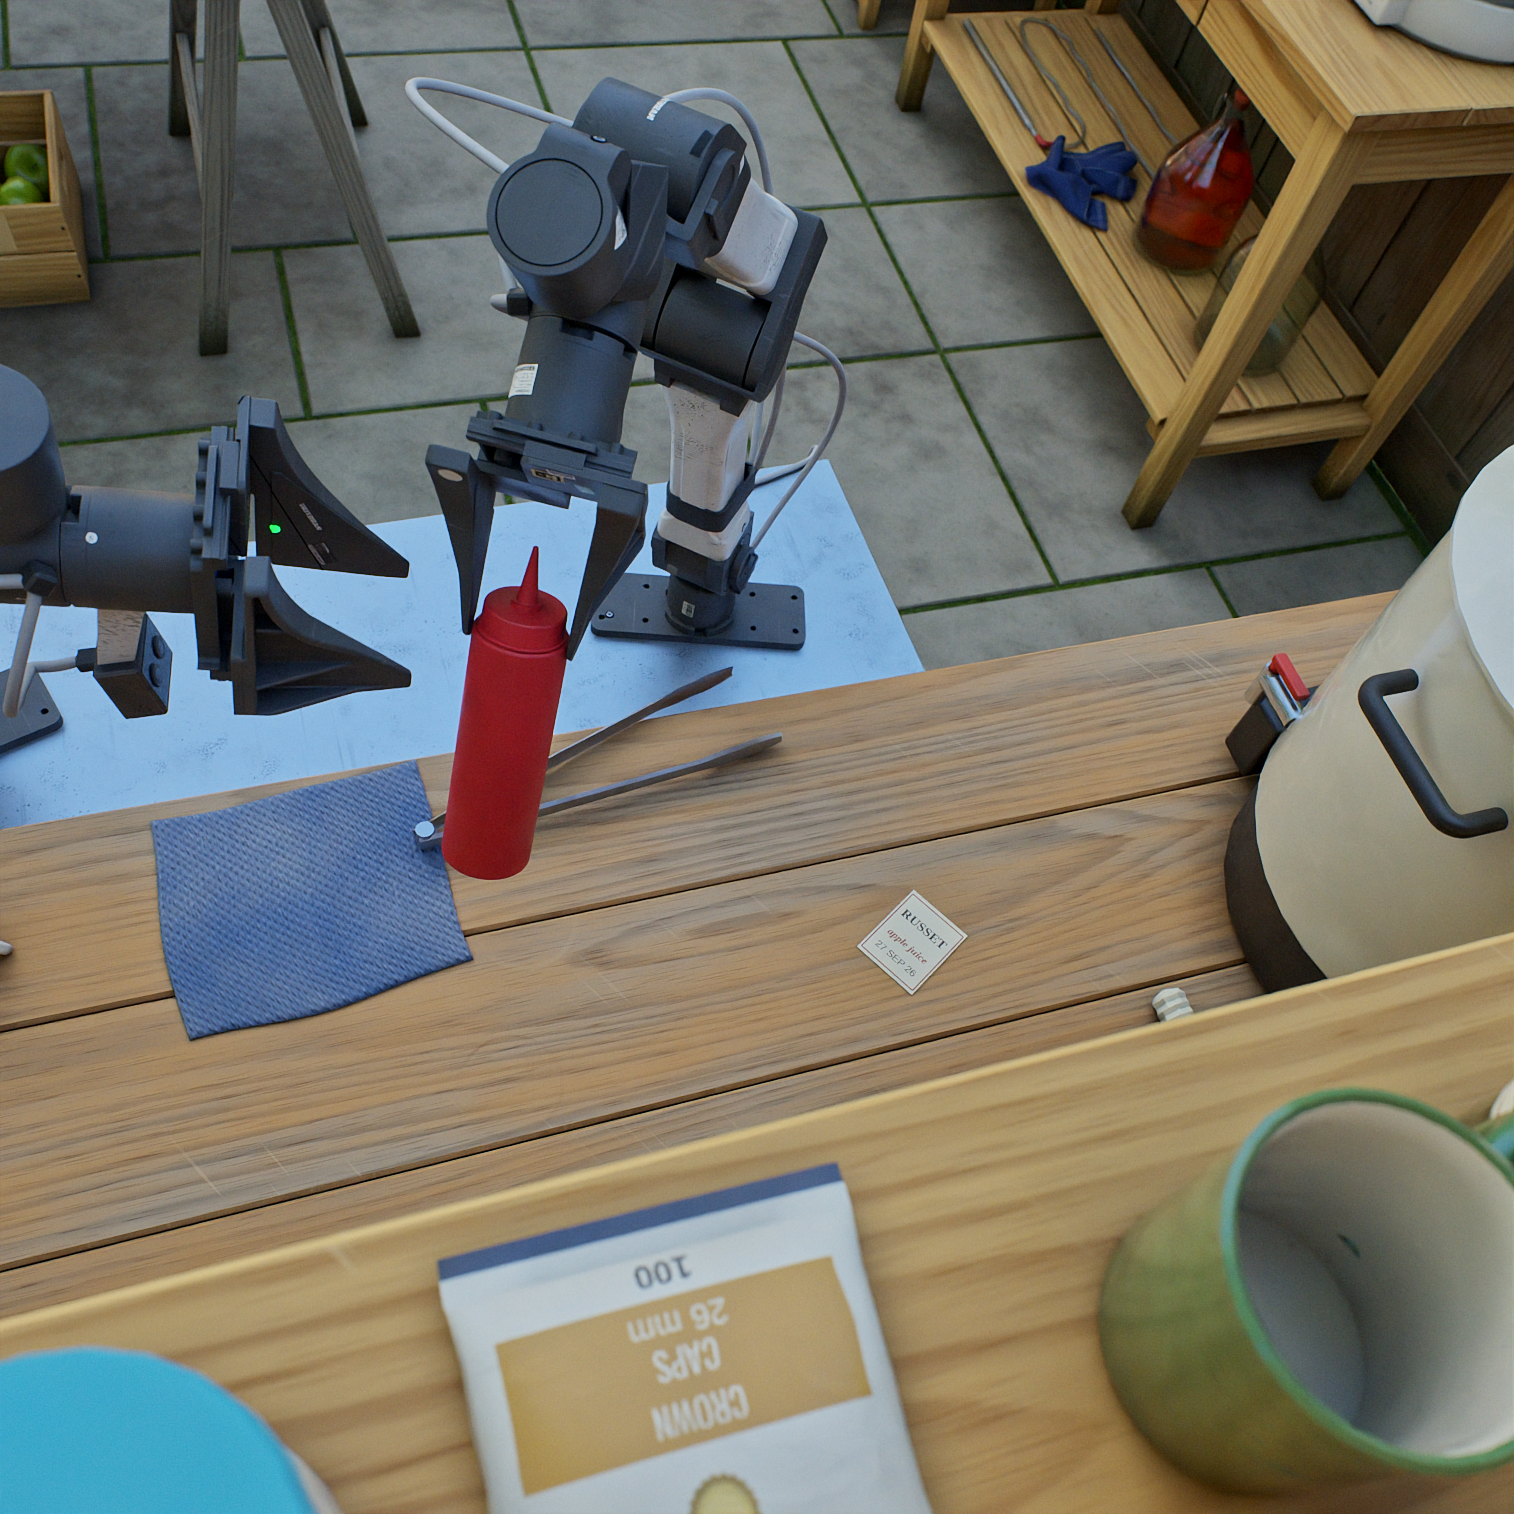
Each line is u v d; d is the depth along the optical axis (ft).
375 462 7.761
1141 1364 1.148
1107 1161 1.329
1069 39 9.746
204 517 2.018
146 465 7.525
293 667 2.217
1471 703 2.636
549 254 2.004
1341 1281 1.270
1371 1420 1.185
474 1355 1.123
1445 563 2.789
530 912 3.388
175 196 8.674
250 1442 0.820
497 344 8.387
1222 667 4.111
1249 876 3.501
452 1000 3.244
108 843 3.329
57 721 3.735
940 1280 1.249
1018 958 3.509
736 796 3.643
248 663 2.115
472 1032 3.210
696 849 3.543
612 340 2.238
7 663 3.840
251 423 2.136
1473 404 8.092
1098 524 8.291
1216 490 8.586
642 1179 1.259
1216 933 3.628
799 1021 3.337
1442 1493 1.213
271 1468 0.815
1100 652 4.075
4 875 3.251
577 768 3.620
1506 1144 1.098
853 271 9.206
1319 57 6.018
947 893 3.579
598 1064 3.212
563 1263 1.181
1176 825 3.790
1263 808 3.413
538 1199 1.237
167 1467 0.808
